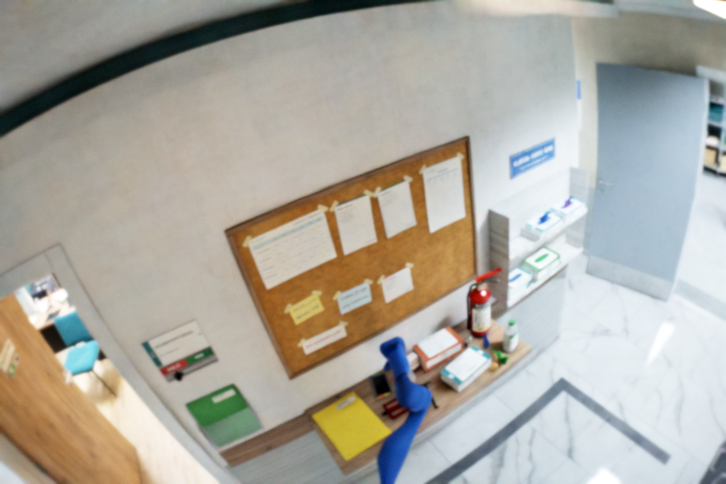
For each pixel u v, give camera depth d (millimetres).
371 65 1323
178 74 758
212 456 1600
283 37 841
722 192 4006
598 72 2525
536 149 1911
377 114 1407
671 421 1859
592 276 3435
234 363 1483
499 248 1915
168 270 1227
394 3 1056
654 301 2881
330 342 1668
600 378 2433
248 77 1140
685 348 2316
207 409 1477
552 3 1205
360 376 1859
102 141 980
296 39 857
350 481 2210
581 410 2261
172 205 1164
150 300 1226
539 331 2659
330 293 1578
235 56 806
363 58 1299
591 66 2801
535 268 2096
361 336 1748
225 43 783
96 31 405
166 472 2398
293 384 1671
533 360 2793
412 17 975
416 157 1537
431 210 1682
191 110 1091
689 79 1918
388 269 1682
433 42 1404
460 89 1545
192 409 1444
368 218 1538
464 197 1755
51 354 1995
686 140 2153
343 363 1770
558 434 2163
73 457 1626
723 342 2163
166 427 1406
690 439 1661
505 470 2058
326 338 1652
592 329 2873
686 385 2035
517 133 1804
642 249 2864
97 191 1021
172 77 754
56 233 984
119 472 2077
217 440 1540
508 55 1609
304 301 1530
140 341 1251
